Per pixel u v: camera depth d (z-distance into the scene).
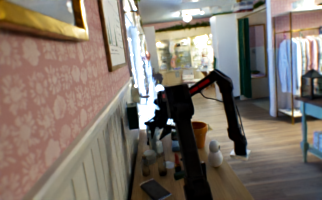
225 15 5.341
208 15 8.358
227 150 2.992
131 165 1.147
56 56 0.403
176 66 9.183
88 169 0.490
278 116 4.043
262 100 5.293
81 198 0.430
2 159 0.236
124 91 1.113
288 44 3.579
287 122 3.732
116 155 0.808
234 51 5.486
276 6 3.795
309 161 2.496
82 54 0.560
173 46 8.687
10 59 0.270
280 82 4.006
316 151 2.321
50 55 0.380
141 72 3.450
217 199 0.807
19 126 0.271
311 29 3.596
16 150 0.260
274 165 2.500
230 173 0.961
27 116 0.291
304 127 2.410
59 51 0.420
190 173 0.683
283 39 3.888
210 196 0.675
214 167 1.024
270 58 3.994
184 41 9.035
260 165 2.534
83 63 0.559
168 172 1.028
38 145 0.308
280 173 2.337
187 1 5.479
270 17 3.836
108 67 0.859
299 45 3.471
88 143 0.463
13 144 0.256
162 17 7.541
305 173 2.286
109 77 0.871
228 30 5.400
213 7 6.804
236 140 1.058
